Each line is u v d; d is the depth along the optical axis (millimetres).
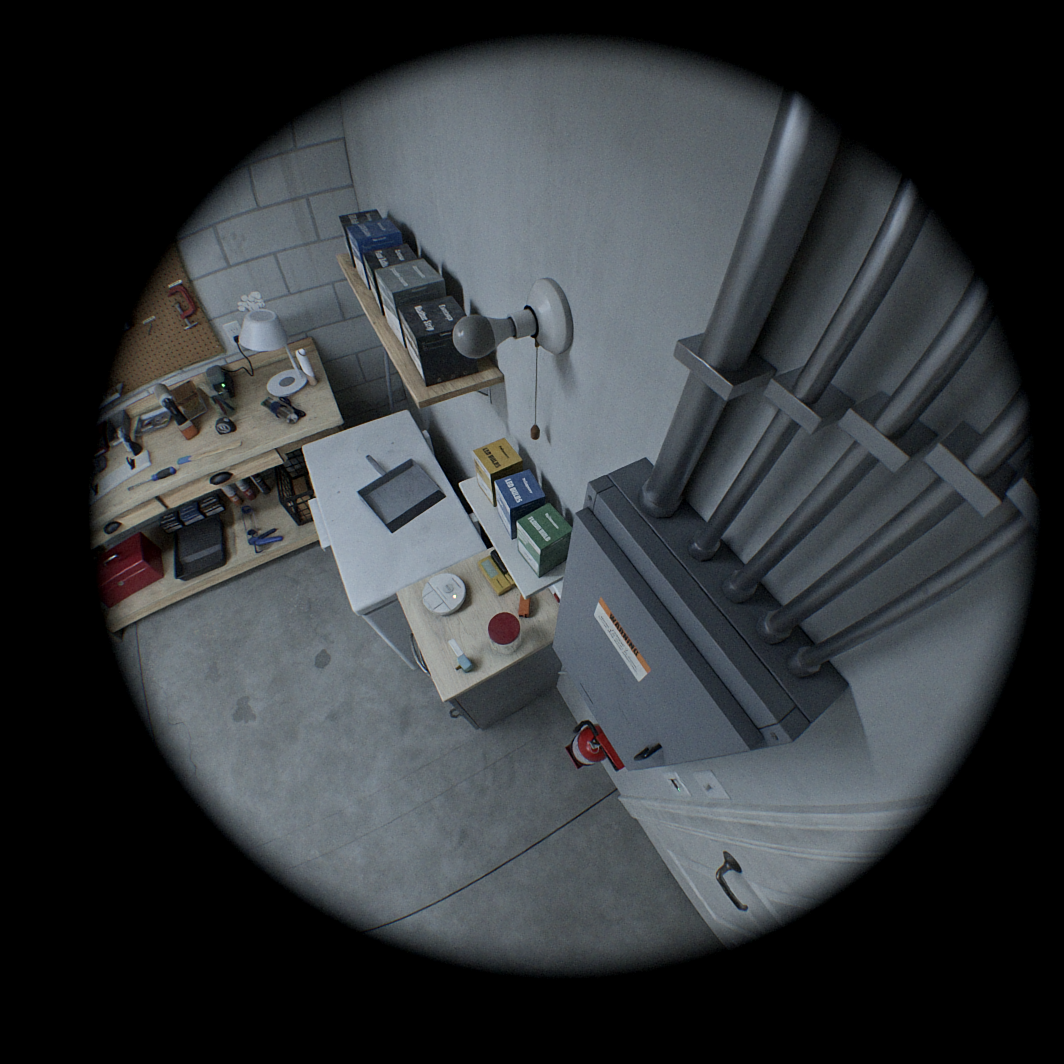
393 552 1419
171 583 1917
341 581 2221
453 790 1699
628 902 1488
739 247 269
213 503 2126
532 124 471
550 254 566
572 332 601
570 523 927
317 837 1521
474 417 1287
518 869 1541
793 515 339
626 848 1613
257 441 1602
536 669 1452
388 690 1920
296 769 1670
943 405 241
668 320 430
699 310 389
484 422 1210
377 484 1557
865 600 352
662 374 473
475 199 689
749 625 434
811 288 288
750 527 449
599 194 433
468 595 1297
